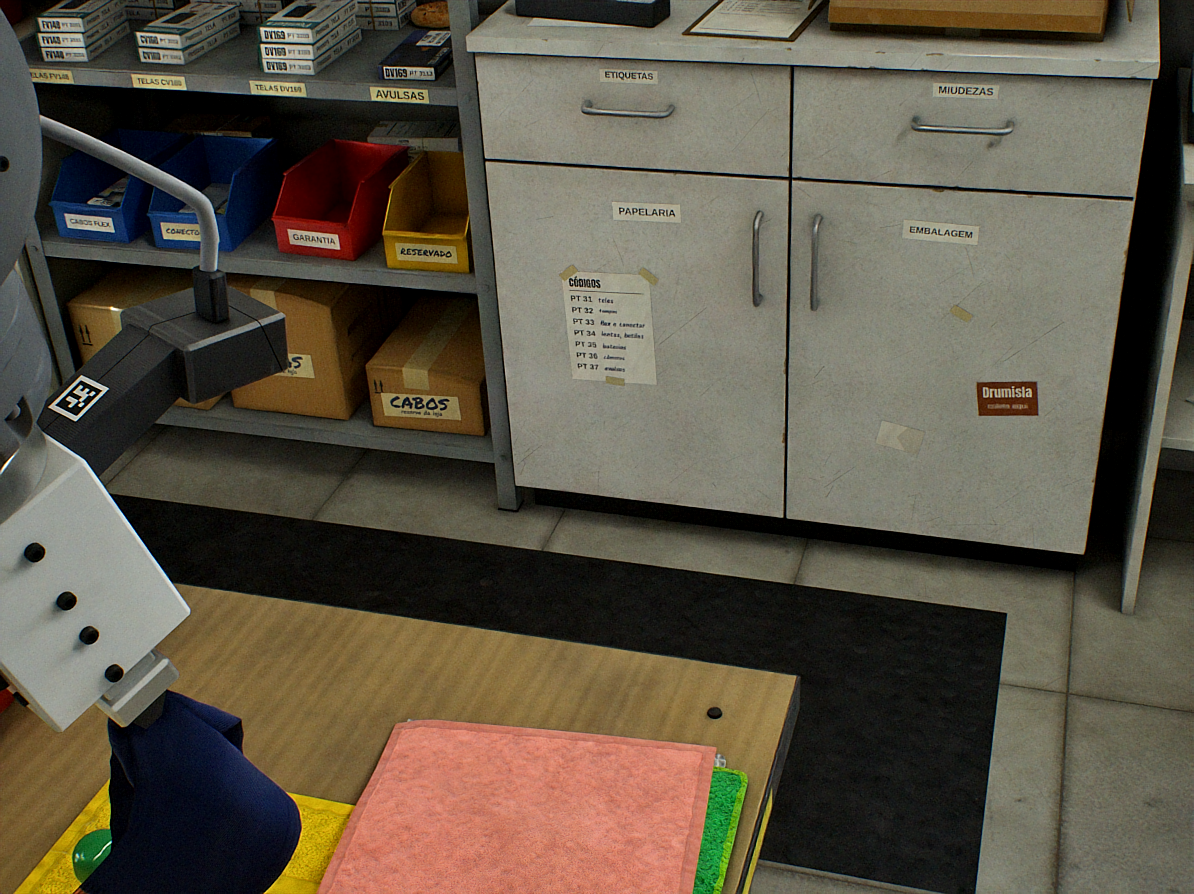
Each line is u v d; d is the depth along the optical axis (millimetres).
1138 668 2374
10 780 978
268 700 1031
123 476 3006
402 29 2712
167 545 2788
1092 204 2188
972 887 2020
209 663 1068
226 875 625
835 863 2064
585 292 2501
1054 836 2090
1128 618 2479
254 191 2805
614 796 924
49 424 516
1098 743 2239
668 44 2233
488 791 932
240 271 2731
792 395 2490
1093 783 2171
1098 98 2110
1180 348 2578
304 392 2881
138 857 618
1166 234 2444
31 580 494
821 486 2565
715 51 2218
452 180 2791
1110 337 2284
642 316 2493
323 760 978
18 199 390
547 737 971
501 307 2563
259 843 622
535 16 2373
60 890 891
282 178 3036
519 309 2555
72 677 521
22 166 390
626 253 2443
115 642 530
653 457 2632
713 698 1010
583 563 2676
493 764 953
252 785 619
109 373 525
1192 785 2159
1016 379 2362
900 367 2408
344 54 2603
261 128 2958
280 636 1089
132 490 2961
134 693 541
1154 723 2269
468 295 3024
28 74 398
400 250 2623
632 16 2301
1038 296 2282
